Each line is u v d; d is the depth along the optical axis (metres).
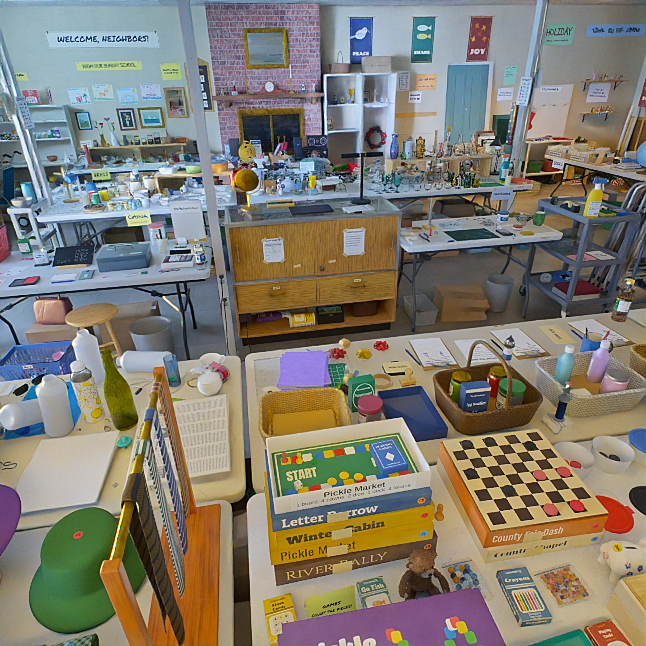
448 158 5.022
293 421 1.518
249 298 3.234
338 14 6.717
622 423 1.515
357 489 0.999
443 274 4.609
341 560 1.058
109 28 6.311
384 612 0.804
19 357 3.384
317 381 1.668
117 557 0.612
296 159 6.575
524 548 1.085
